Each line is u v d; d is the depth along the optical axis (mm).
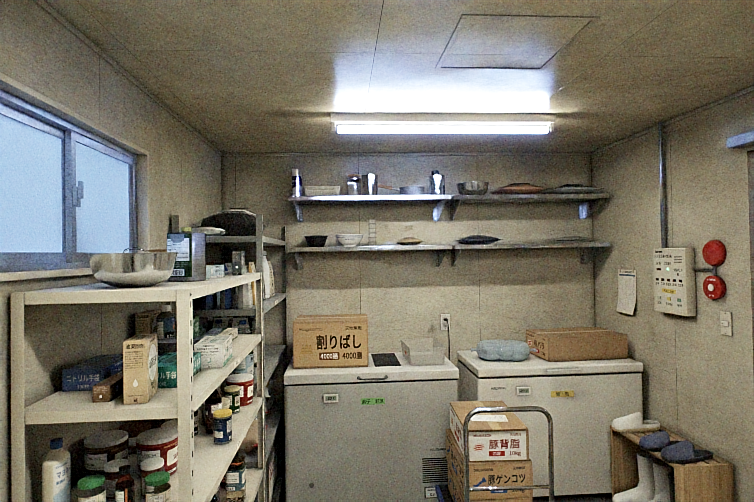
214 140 3202
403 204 3685
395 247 3370
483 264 3721
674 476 2436
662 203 2921
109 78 1853
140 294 1285
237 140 3213
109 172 1963
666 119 2872
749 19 1631
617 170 3440
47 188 1592
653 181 3047
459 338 3698
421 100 2437
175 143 2589
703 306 2643
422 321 3680
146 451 1550
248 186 3603
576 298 3770
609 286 3566
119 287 1386
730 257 2454
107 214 1940
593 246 3473
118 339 1894
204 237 1730
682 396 2817
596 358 3208
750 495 2356
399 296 3671
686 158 2754
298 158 3633
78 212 1726
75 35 1617
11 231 1414
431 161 3706
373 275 3659
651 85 2271
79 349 1612
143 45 1752
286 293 3578
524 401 3050
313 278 3627
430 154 3698
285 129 2953
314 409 2956
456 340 3696
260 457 2468
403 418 2994
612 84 2249
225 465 1676
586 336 3203
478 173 3730
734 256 2429
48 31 1467
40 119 1538
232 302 2560
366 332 3121
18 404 1255
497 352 3206
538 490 3047
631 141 3270
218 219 2802
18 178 1449
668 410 2941
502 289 3729
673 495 2632
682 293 2717
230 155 3590
